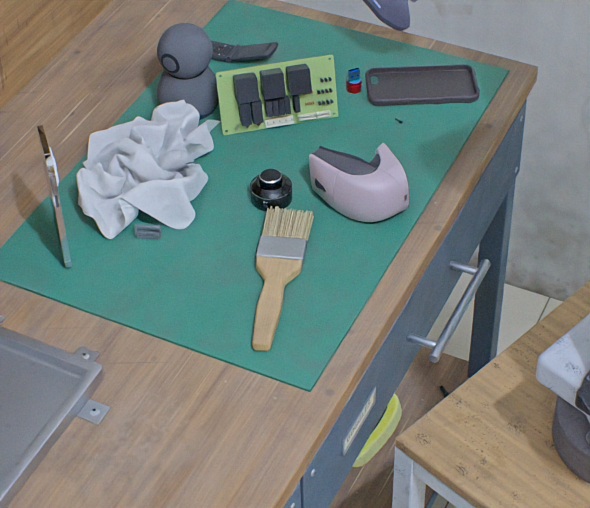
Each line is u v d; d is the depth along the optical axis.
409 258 1.582
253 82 1.707
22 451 1.385
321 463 1.442
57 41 1.892
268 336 1.474
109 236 1.614
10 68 1.805
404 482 1.613
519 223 2.620
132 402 1.436
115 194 1.637
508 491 1.515
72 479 1.363
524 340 1.682
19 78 1.832
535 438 1.569
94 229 1.628
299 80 1.718
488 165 1.747
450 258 1.700
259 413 1.420
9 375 1.461
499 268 2.072
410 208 1.639
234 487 1.351
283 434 1.399
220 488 1.351
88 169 1.669
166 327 1.508
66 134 1.769
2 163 1.730
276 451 1.383
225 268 1.573
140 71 1.865
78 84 1.848
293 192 1.666
